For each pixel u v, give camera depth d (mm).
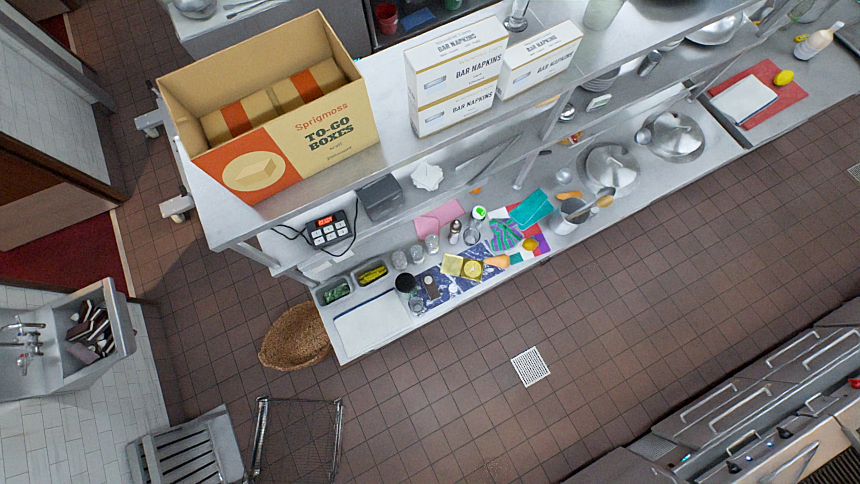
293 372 2366
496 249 1653
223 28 2179
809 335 2054
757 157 2797
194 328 2473
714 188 2721
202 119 856
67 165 2327
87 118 2781
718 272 2515
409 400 2296
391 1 2994
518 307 2469
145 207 2778
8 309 1569
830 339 1970
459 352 2383
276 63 858
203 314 2502
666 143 1768
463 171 1331
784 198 2682
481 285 1609
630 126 1857
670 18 1079
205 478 2055
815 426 1407
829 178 2726
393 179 1180
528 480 2141
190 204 2557
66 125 2515
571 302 2471
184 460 1959
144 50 3291
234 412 2296
